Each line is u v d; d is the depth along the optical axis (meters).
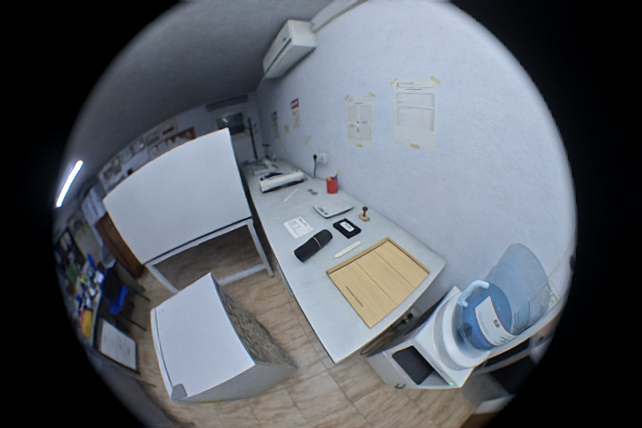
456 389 0.322
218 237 2.189
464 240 0.404
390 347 0.513
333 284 0.497
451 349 0.216
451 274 0.485
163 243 0.777
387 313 0.379
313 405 0.570
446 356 0.218
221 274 1.605
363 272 0.512
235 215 1.022
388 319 0.371
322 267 0.559
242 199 0.992
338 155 0.968
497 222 0.256
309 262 0.582
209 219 0.926
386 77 0.398
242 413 0.439
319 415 0.493
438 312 0.367
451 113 0.274
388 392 0.572
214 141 0.696
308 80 0.838
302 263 0.581
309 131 1.166
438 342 0.272
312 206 0.917
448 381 0.173
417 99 0.356
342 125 0.802
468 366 0.143
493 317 0.129
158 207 0.661
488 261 0.306
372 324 0.360
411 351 0.459
